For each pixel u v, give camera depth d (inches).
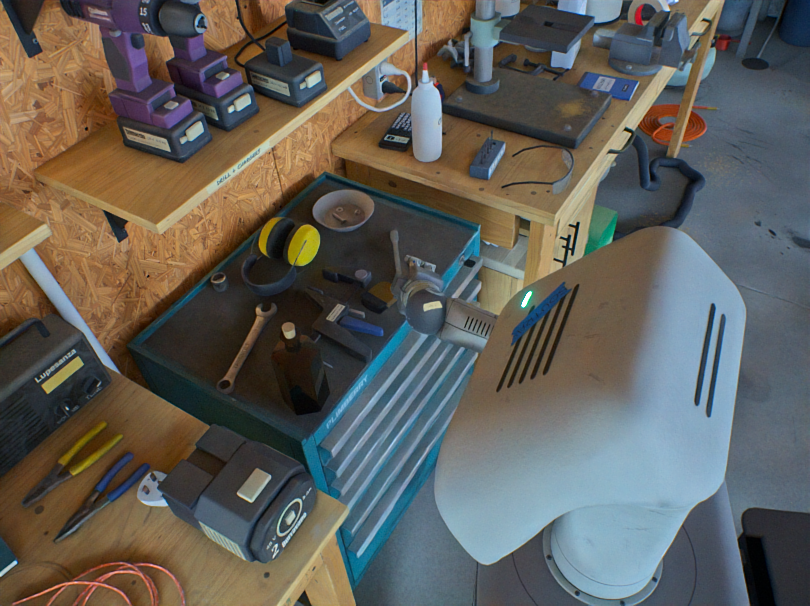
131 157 41.35
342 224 60.14
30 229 31.88
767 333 92.48
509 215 61.86
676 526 14.74
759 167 118.17
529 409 11.64
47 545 37.99
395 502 67.34
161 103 39.77
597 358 11.04
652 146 124.24
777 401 84.86
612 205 113.16
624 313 11.52
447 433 13.52
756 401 85.03
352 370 49.10
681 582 17.53
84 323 46.98
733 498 76.31
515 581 17.78
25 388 39.76
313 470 47.74
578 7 69.13
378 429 54.52
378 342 50.81
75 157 41.69
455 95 69.13
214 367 49.99
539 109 66.43
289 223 56.99
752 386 86.62
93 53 41.65
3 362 40.29
